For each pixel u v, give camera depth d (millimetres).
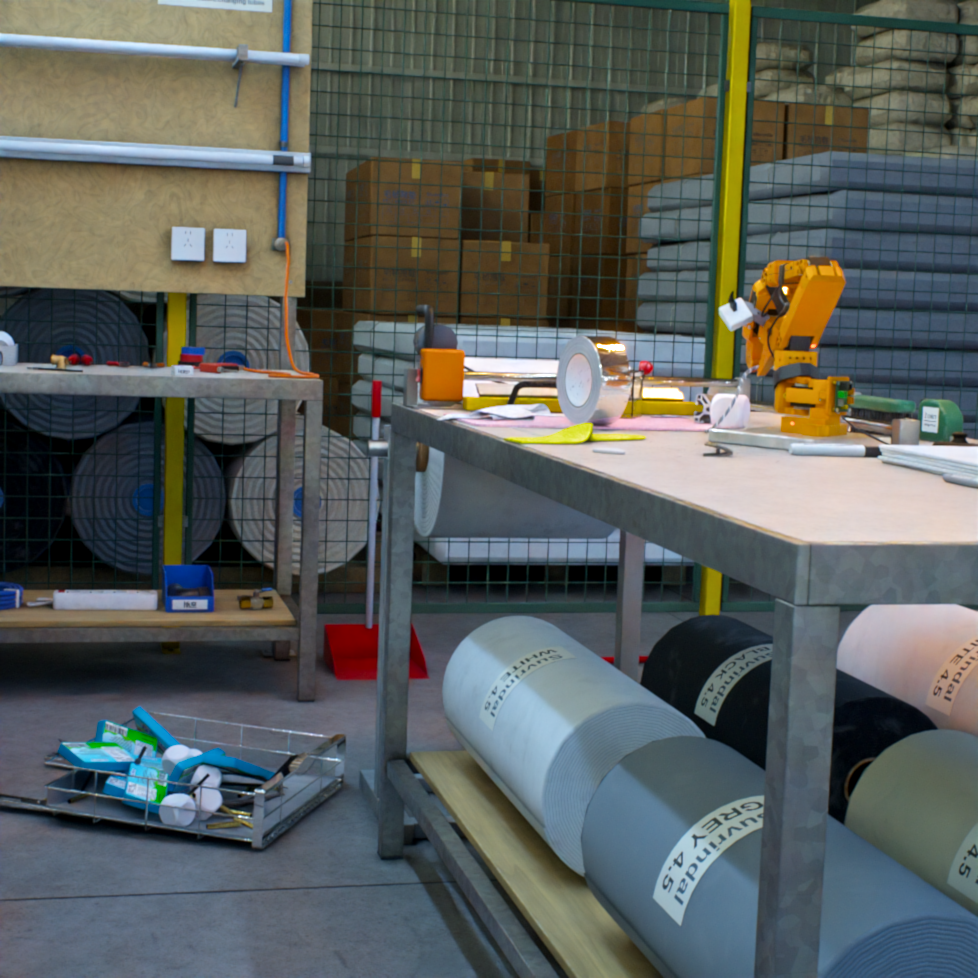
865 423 2416
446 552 5748
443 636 5215
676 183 7385
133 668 4605
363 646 4832
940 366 5987
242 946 2661
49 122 4509
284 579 4754
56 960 2575
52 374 4065
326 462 5622
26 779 3522
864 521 1513
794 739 1371
